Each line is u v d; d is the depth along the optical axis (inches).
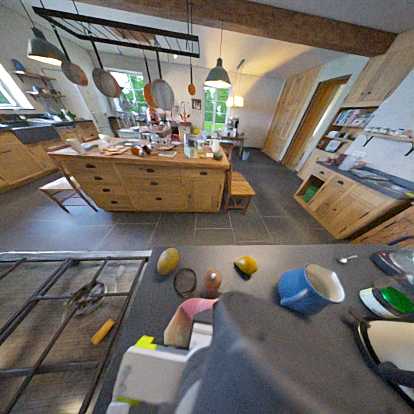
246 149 237.69
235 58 126.60
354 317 13.35
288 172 153.35
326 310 14.77
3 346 11.47
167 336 11.56
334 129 113.39
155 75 164.78
